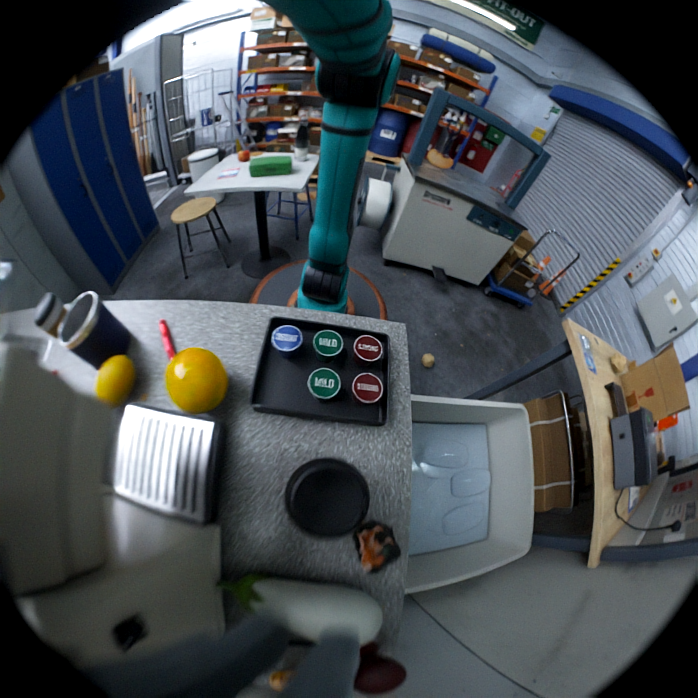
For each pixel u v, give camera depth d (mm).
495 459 747
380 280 1635
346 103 197
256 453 250
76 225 566
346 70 108
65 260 700
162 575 80
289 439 263
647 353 935
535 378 1607
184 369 195
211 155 1252
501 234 1207
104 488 160
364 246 1767
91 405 64
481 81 1251
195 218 1005
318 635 125
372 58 83
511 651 131
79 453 52
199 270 1407
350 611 144
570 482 662
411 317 1551
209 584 141
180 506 177
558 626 129
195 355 207
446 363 1461
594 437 404
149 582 65
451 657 173
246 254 1529
